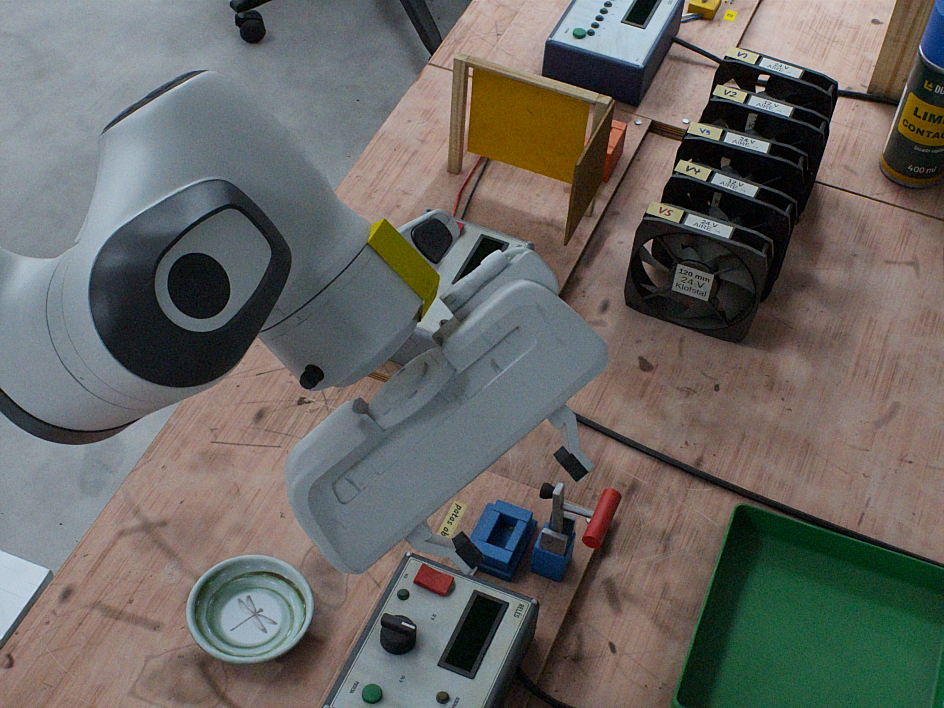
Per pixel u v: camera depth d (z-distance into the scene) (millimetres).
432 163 1507
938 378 1354
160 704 1096
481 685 1052
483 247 1341
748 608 1176
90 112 2713
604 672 1135
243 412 1282
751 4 1701
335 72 2830
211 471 1238
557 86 1357
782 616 1173
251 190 755
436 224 847
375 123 2738
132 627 1137
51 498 2149
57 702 1093
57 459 2196
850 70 1649
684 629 1164
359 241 787
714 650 1149
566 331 831
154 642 1130
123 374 708
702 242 1315
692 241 1454
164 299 699
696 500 1247
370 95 2791
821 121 1409
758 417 1311
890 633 1168
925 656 1156
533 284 824
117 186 732
